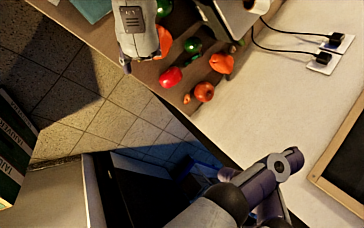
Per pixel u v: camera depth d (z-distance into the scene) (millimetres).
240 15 413
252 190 79
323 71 471
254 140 507
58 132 970
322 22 552
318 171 370
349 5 524
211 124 613
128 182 1114
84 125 1060
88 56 895
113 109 1155
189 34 485
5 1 650
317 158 398
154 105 1376
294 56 555
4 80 739
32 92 810
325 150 381
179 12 430
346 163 353
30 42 730
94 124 1106
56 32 764
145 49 266
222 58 534
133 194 1042
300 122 458
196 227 58
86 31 321
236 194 74
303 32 577
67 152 1060
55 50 791
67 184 904
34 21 710
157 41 271
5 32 681
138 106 1282
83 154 1128
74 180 939
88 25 318
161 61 472
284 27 634
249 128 532
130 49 261
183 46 493
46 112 885
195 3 394
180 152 1867
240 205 72
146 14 227
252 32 638
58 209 778
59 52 804
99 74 983
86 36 325
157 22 408
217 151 655
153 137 1526
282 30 633
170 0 349
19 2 668
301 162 105
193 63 547
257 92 572
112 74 1038
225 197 71
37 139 917
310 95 473
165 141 1646
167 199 1287
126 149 1387
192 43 450
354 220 310
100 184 982
